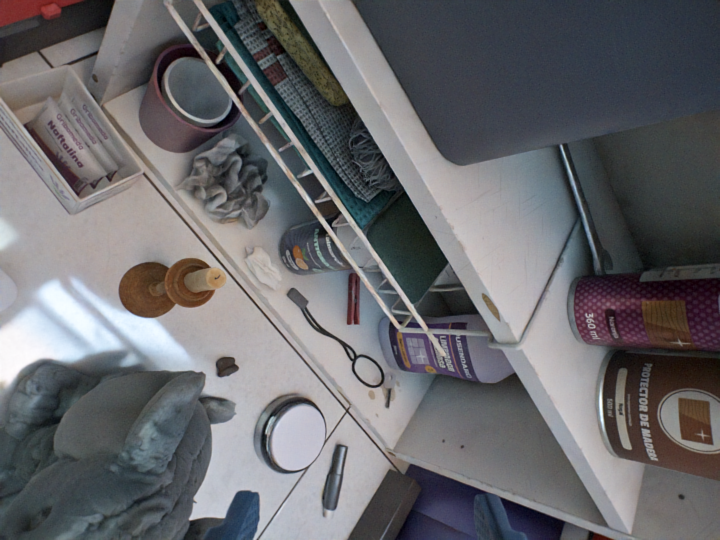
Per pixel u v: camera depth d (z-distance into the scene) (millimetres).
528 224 315
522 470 479
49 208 398
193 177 423
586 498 419
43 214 394
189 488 292
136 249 441
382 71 231
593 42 167
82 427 284
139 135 438
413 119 243
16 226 381
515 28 181
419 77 226
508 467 492
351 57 218
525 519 481
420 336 553
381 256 372
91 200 378
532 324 297
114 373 383
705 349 284
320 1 208
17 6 308
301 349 554
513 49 187
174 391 284
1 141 380
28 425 328
